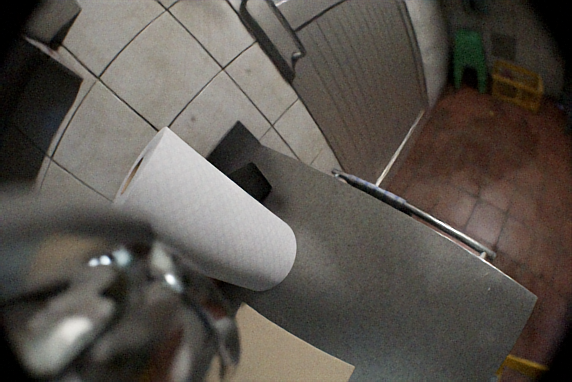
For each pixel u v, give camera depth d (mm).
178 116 388
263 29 391
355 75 636
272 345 234
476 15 617
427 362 131
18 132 152
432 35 823
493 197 688
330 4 444
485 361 90
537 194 501
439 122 1076
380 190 363
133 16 226
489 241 627
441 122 1068
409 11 624
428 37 803
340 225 279
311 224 307
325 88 593
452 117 1025
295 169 390
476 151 839
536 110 554
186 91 373
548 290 299
